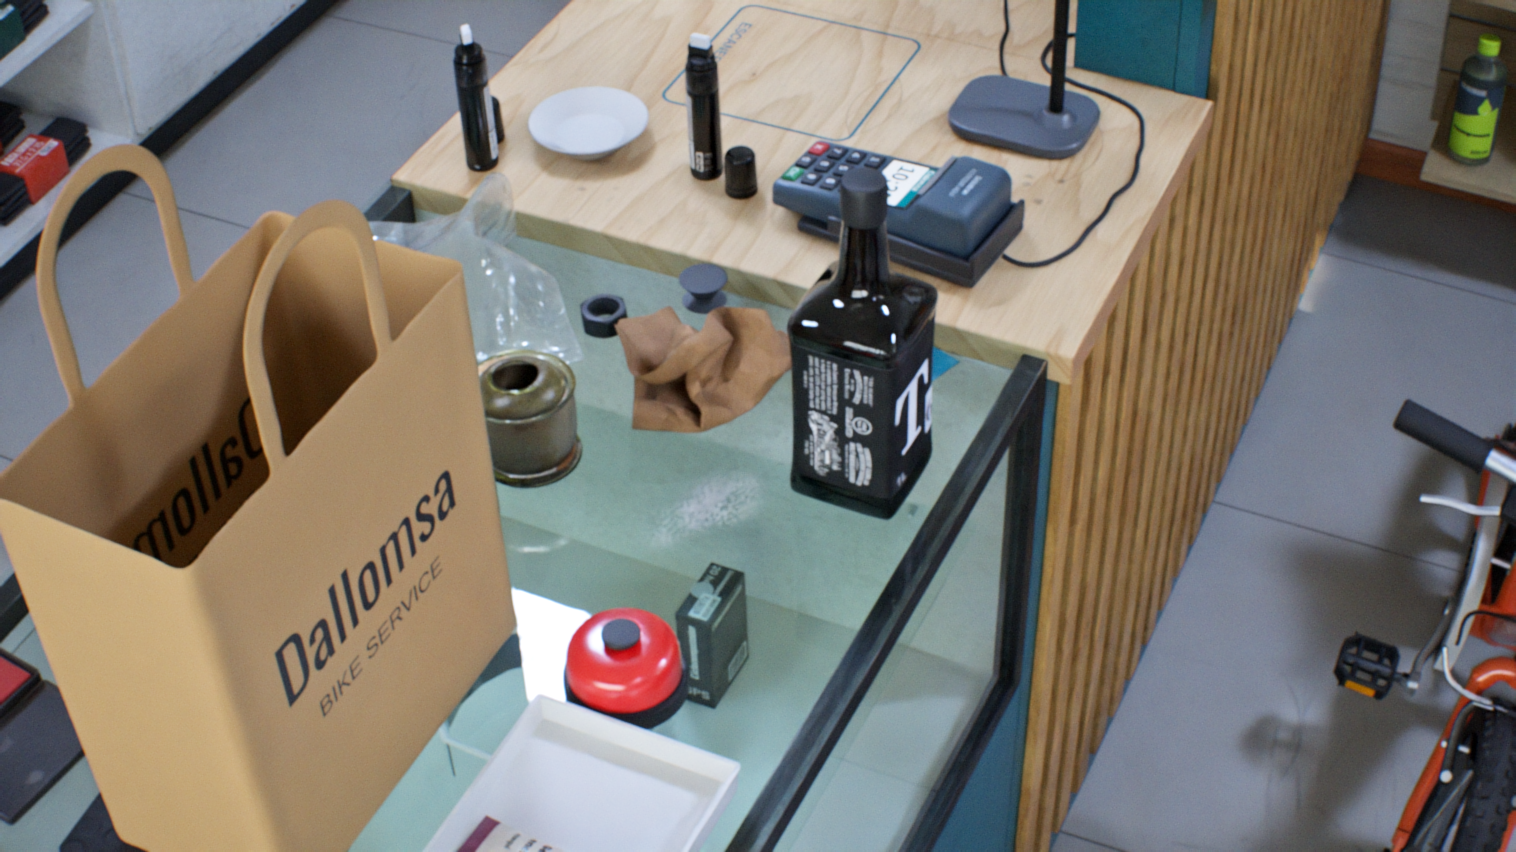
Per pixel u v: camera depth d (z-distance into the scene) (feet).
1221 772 8.288
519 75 6.730
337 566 4.117
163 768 4.160
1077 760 7.715
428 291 4.363
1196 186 6.733
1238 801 8.173
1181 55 6.447
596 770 4.600
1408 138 11.077
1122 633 7.799
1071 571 6.533
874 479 5.083
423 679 4.578
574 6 7.039
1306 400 9.940
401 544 4.331
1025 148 6.274
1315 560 9.147
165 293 10.886
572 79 6.699
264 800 4.076
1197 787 8.238
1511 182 9.957
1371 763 8.273
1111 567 7.142
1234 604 8.975
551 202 6.203
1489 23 10.410
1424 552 9.149
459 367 4.359
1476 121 9.854
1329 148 9.693
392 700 4.471
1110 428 6.462
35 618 4.010
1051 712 6.979
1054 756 7.161
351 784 4.397
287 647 4.020
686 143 6.405
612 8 7.019
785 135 6.418
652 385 5.506
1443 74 10.677
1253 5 6.892
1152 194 6.133
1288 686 8.609
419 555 4.415
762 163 6.312
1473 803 6.550
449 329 4.280
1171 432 7.646
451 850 4.443
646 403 5.371
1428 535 9.227
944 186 5.803
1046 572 6.284
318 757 4.239
